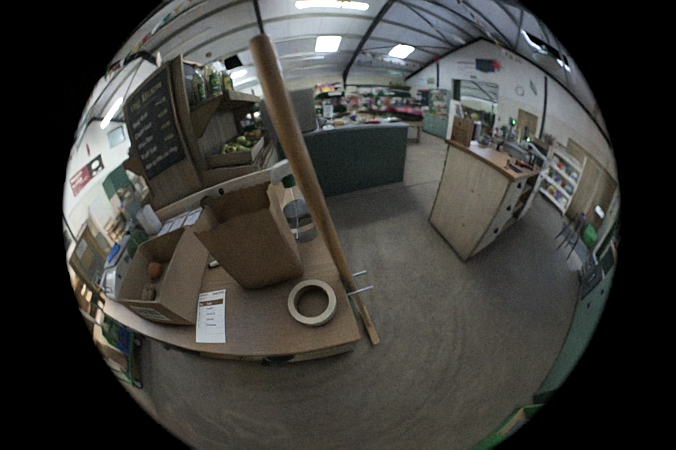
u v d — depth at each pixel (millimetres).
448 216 1347
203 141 667
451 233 1342
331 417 426
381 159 2047
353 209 1930
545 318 415
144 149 366
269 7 1587
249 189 302
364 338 872
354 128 1699
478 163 878
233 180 684
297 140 152
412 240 1492
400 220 1723
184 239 316
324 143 1724
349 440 263
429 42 3892
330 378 661
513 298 771
